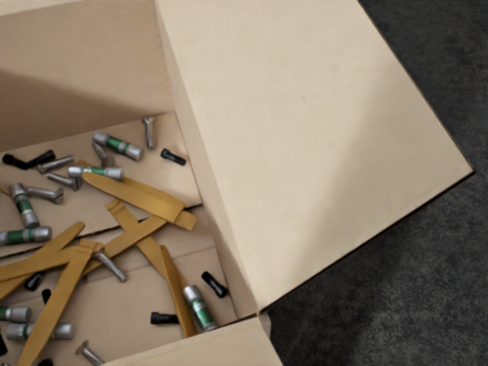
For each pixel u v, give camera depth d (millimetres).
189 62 359
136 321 430
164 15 396
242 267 288
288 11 300
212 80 336
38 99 491
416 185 220
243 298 332
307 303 447
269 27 308
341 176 248
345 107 255
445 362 417
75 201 498
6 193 496
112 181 492
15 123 507
